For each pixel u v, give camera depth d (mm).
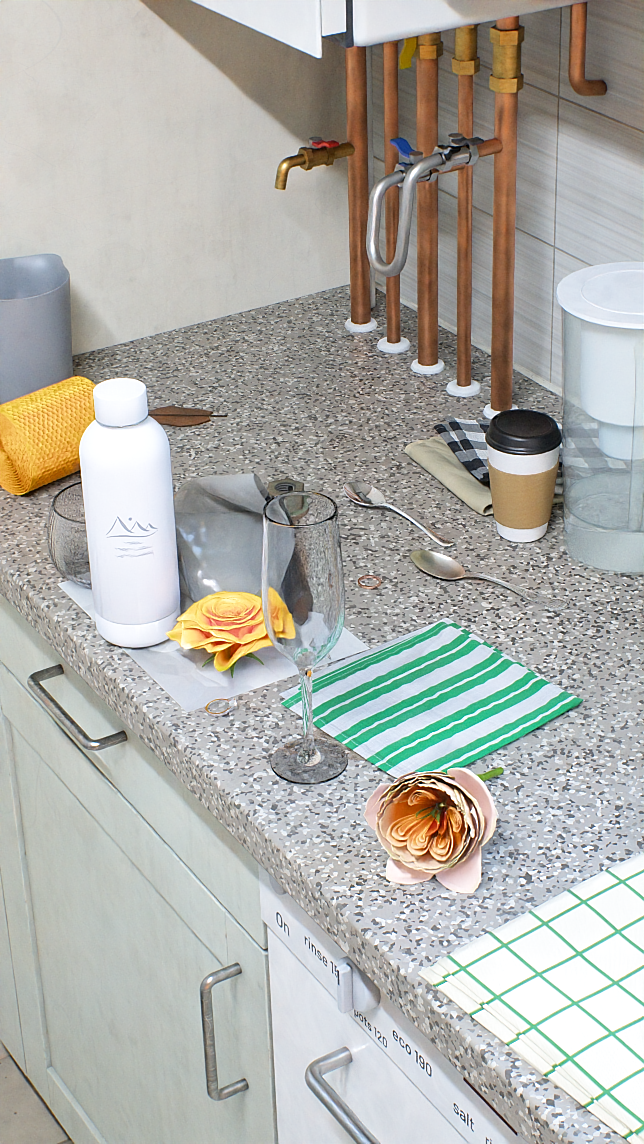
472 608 1774
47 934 2230
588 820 1516
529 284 2125
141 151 2186
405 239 1942
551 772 1568
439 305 2284
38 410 1944
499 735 1600
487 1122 1416
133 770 1835
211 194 2252
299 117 2269
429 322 2157
